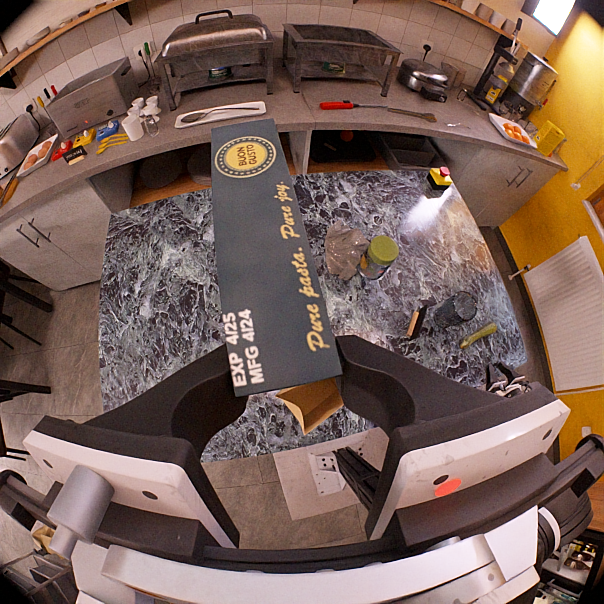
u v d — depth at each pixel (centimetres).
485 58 83.7
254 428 56.7
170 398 6.5
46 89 52.4
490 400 5.5
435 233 78.9
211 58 57.5
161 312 63.7
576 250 100.1
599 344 88.0
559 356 121.3
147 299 64.4
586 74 45.5
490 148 89.7
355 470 57.3
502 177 111.0
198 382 7.4
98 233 95.1
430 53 88.2
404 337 66.6
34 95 52.1
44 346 121.5
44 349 120.8
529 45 63.5
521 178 111.4
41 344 121.0
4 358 112.0
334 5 64.3
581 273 99.1
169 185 106.9
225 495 109.2
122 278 65.7
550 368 136.2
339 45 58.9
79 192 70.2
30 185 57.9
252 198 10.1
